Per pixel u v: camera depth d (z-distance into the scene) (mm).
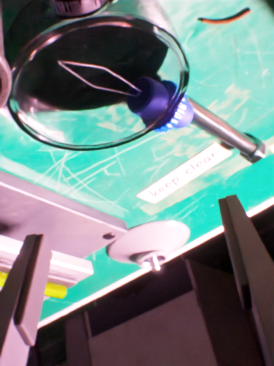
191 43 259
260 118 333
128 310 2489
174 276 2384
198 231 463
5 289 111
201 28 252
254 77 295
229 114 321
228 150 357
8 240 284
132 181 361
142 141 323
